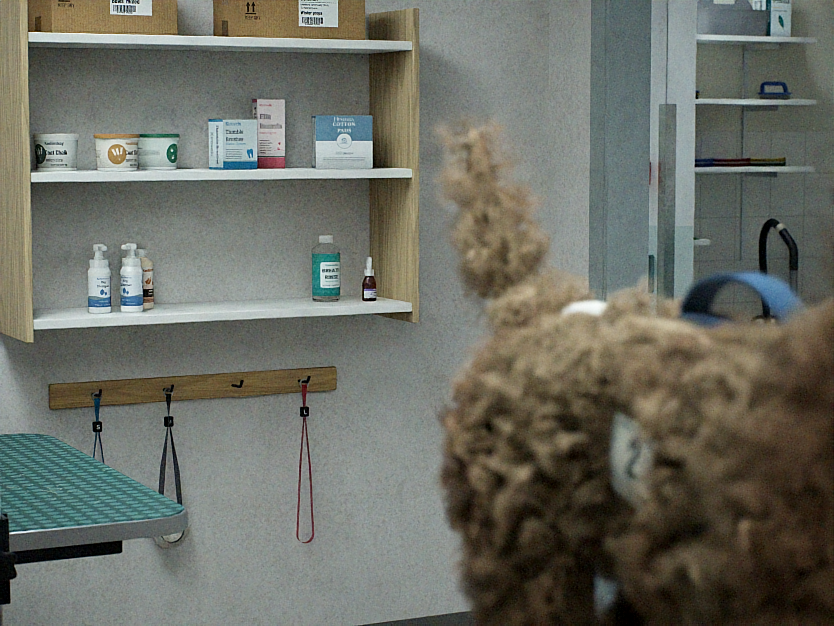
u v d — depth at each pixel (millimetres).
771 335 1051
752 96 8620
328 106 4700
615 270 4770
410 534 4913
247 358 4660
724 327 1118
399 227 4621
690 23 6813
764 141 8673
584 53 4816
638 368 1148
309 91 4673
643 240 4800
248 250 4636
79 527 2855
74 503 3015
